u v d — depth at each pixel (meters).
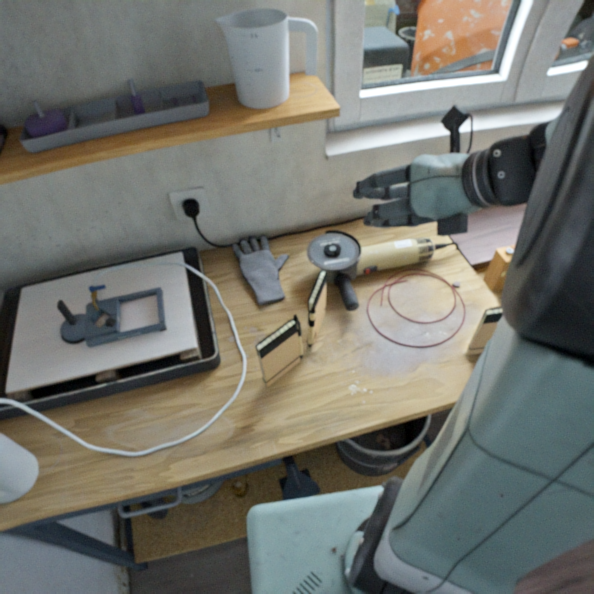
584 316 0.096
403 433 1.465
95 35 0.718
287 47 0.722
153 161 0.937
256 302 1.021
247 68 0.716
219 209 1.082
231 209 1.092
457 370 0.887
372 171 1.124
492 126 1.104
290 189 1.096
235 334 0.957
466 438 0.176
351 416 0.831
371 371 0.892
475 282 1.038
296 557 0.491
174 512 1.409
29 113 0.781
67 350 0.881
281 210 1.139
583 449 0.138
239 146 0.968
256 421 0.831
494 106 1.173
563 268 0.091
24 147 0.738
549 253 0.093
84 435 0.822
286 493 1.355
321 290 0.872
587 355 0.123
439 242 1.130
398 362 0.904
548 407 0.133
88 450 0.802
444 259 1.090
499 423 0.152
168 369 0.860
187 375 0.894
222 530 1.370
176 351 0.872
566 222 0.087
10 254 1.004
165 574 1.390
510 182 0.386
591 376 0.118
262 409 0.846
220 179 1.018
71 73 0.752
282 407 0.847
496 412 0.151
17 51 0.710
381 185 0.497
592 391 0.121
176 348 0.876
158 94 0.797
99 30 0.714
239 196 1.069
